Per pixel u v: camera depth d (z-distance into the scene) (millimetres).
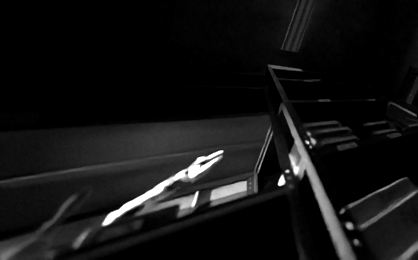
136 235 256
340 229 264
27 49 1034
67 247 452
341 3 2647
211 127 639
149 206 464
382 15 3204
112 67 856
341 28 2795
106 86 678
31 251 232
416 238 326
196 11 1756
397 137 625
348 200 633
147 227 267
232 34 1992
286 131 808
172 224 279
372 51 3367
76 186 491
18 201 441
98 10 1420
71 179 481
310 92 1265
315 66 2755
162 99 809
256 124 734
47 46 1134
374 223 337
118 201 556
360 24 2985
